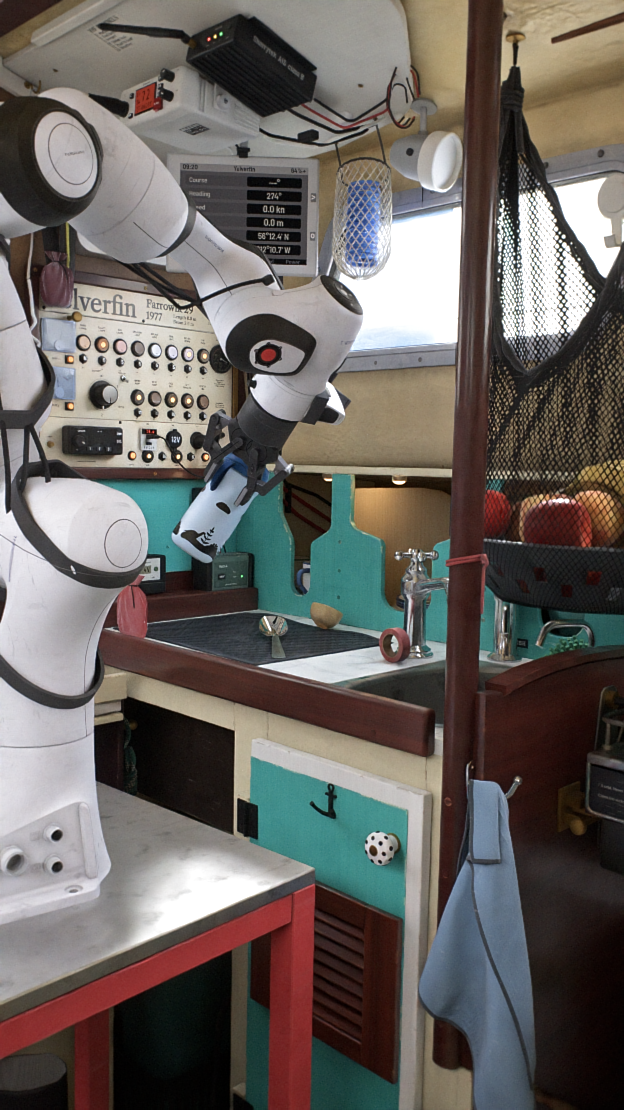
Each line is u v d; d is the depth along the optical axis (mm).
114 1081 1785
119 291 1770
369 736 1129
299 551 2159
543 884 1154
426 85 1437
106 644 1510
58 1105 1312
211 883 955
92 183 849
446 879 1067
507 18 1265
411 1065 1119
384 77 1402
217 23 1359
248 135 1550
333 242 1590
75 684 926
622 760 1075
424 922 1105
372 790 1139
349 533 1800
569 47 1293
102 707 1464
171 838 1066
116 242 994
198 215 1145
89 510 851
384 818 1126
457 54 1356
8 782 904
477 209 995
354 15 1281
